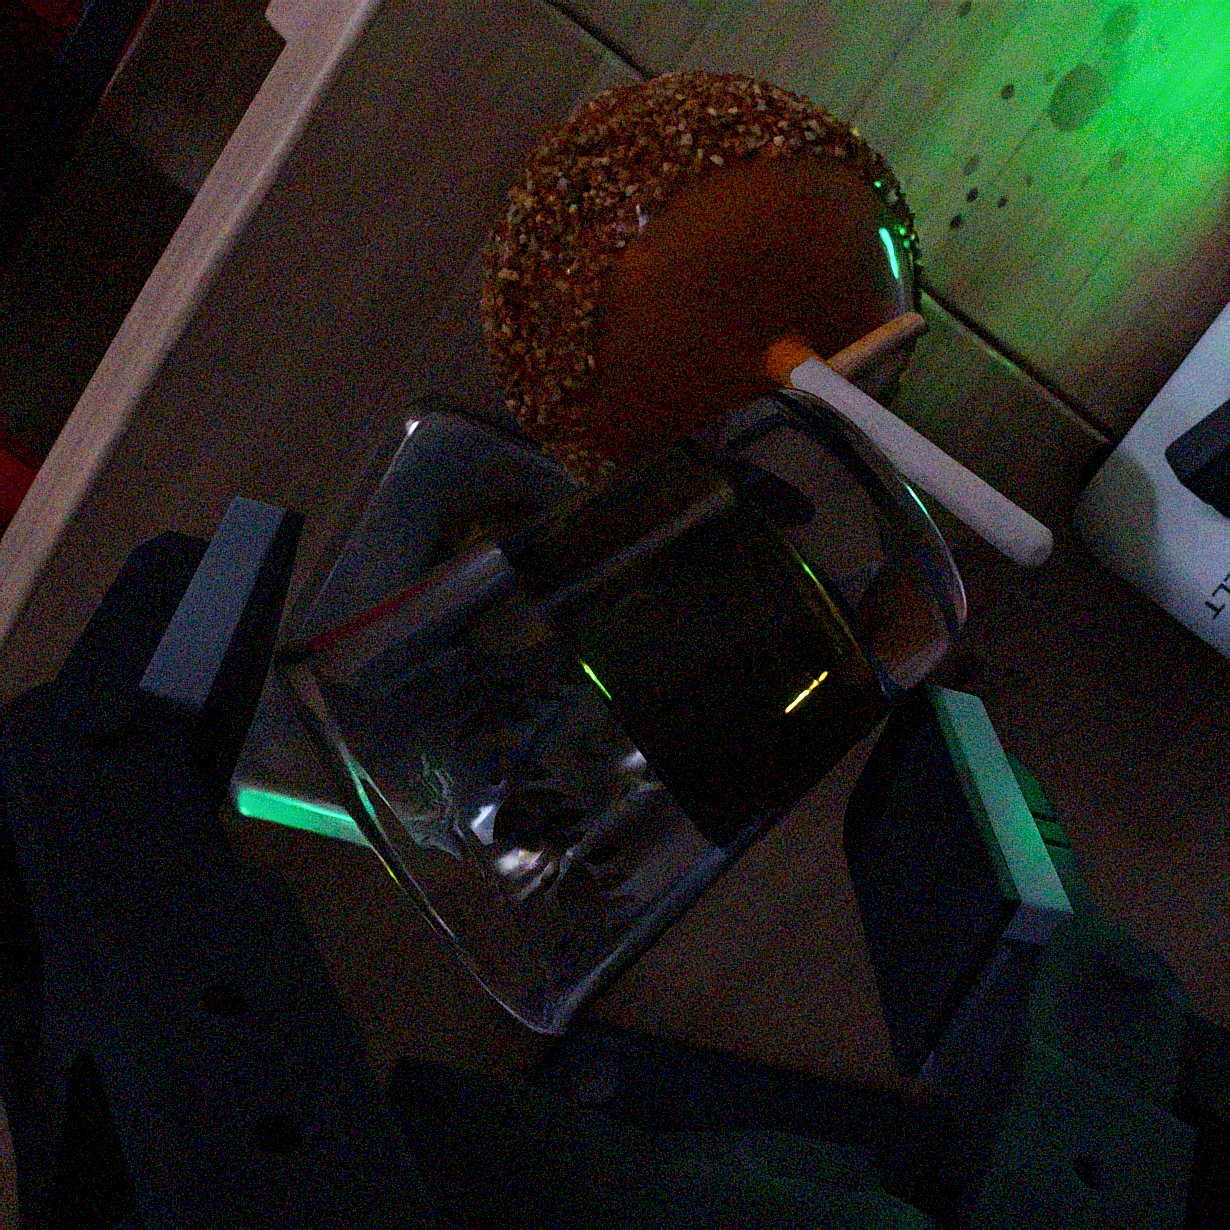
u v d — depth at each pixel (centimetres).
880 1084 50.2
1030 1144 8.4
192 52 86.8
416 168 27.9
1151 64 33.0
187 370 28.3
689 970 43.2
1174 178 34.9
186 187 90.8
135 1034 7.0
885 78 30.7
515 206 25.7
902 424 21.8
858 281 24.7
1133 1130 8.8
